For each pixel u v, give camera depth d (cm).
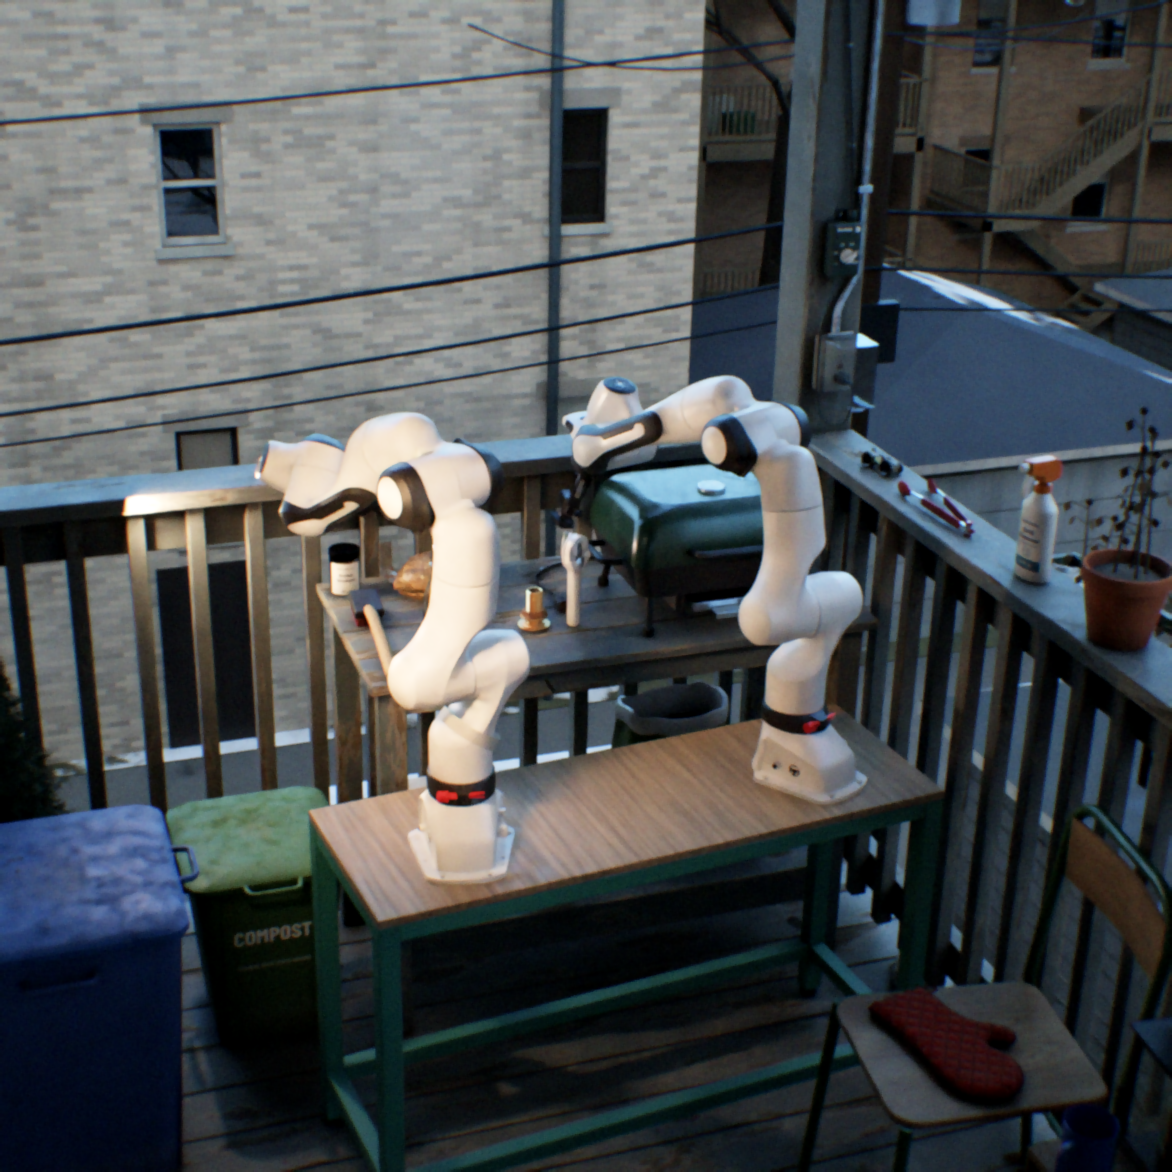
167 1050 327.1
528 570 402.5
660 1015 394.3
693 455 413.1
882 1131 361.5
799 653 341.4
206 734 404.1
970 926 374.6
